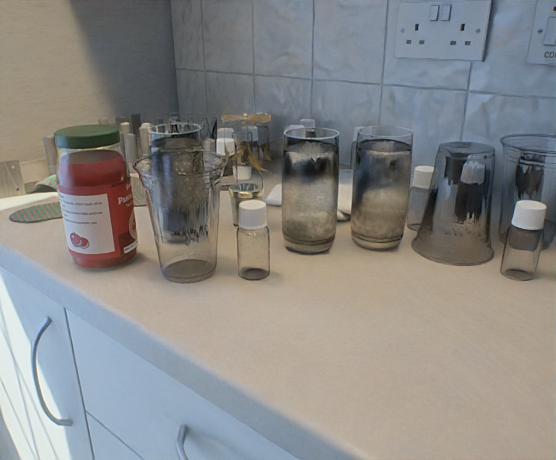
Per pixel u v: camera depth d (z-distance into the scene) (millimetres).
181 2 1117
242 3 1009
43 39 950
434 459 312
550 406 355
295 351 415
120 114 1116
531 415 347
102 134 505
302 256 584
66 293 534
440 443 324
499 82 746
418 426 338
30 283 593
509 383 378
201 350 417
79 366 626
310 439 341
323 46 919
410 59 822
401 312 470
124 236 549
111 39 1055
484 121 776
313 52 938
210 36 1092
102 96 1072
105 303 489
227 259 577
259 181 860
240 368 395
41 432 822
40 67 958
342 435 331
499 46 731
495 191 795
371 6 837
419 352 413
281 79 1003
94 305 498
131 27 1084
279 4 953
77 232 532
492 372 389
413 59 819
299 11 930
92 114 1065
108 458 659
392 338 432
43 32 947
